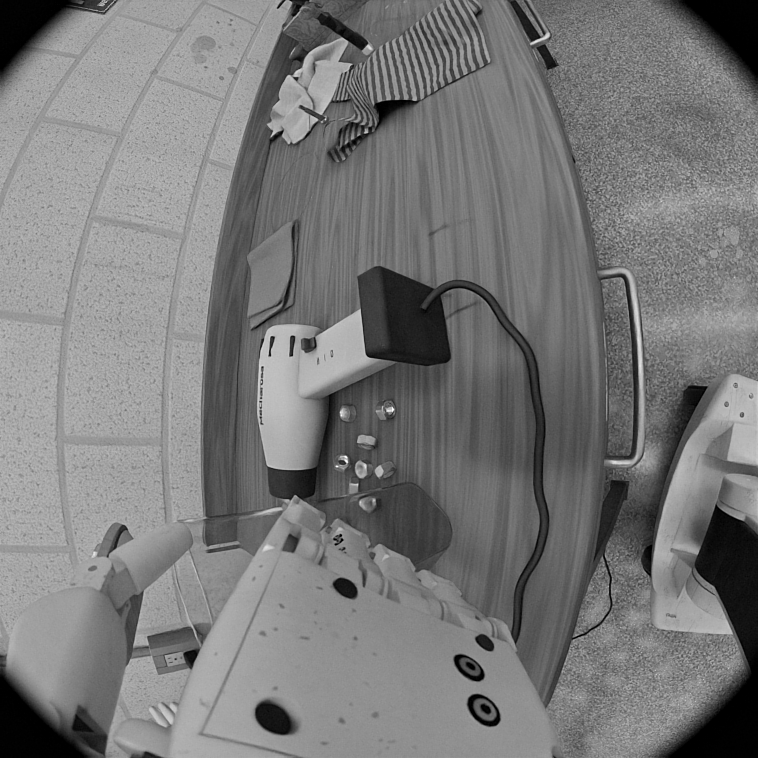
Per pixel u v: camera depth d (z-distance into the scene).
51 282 0.398
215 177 0.619
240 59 0.625
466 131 0.283
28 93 0.276
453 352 0.285
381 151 0.375
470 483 0.262
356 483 0.342
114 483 0.472
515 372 0.243
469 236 0.279
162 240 0.548
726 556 0.260
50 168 0.363
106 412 0.474
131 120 0.464
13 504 0.325
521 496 0.229
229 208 0.611
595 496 0.194
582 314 0.207
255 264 0.573
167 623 0.490
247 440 0.577
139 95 0.463
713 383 0.483
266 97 0.655
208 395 0.583
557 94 0.968
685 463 0.486
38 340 0.385
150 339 0.538
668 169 0.706
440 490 0.282
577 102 0.912
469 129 0.280
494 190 0.261
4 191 0.302
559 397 0.216
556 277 0.222
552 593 0.197
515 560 0.224
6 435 0.333
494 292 0.259
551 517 0.210
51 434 0.397
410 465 0.309
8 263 0.333
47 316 0.396
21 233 0.344
